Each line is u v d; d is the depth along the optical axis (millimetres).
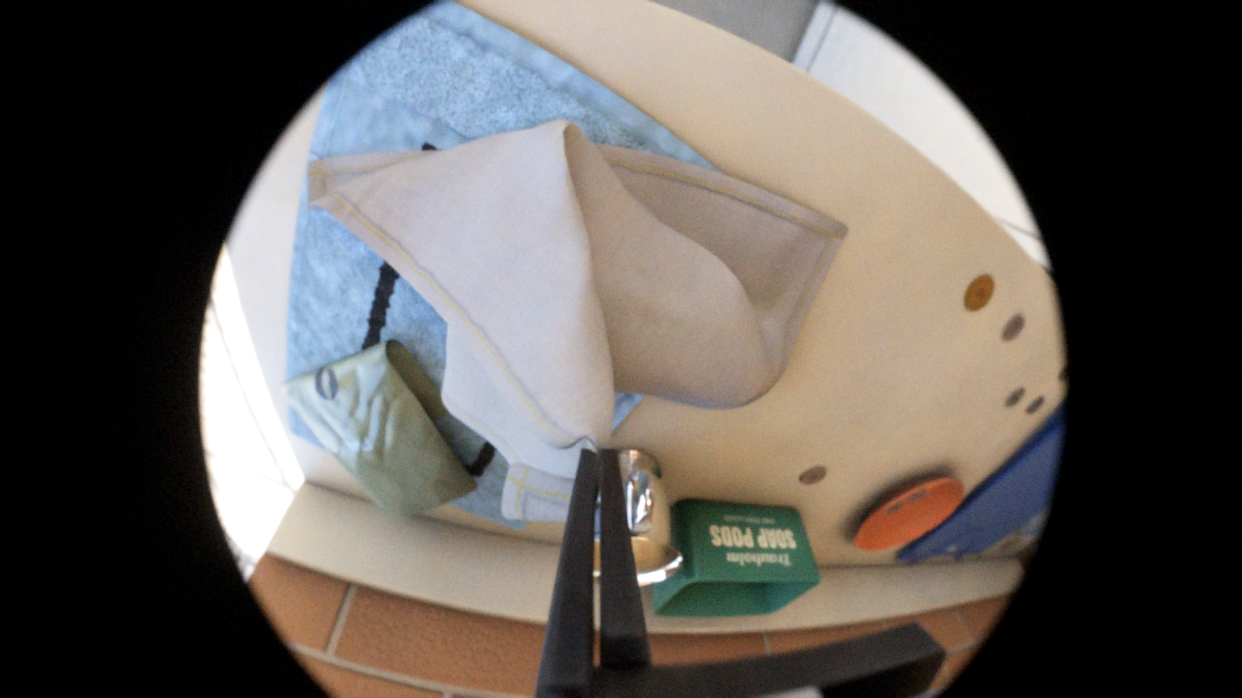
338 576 255
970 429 278
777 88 129
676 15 111
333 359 204
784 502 325
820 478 301
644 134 140
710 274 155
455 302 131
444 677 239
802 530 309
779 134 142
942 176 147
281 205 143
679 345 152
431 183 124
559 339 118
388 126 127
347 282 173
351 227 121
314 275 168
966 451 300
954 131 297
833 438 272
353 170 136
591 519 69
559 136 111
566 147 123
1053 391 253
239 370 1254
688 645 328
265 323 187
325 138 125
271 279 169
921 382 238
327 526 276
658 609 291
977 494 348
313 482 297
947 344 217
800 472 297
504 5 104
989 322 204
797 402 246
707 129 142
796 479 303
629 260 138
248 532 2344
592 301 120
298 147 127
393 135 130
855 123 136
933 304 197
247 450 1613
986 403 257
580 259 117
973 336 212
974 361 227
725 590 337
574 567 53
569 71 122
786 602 311
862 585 425
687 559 265
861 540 363
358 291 177
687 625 330
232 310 1065
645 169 149
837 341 214
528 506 114
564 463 133
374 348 184
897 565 471
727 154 149
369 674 216
